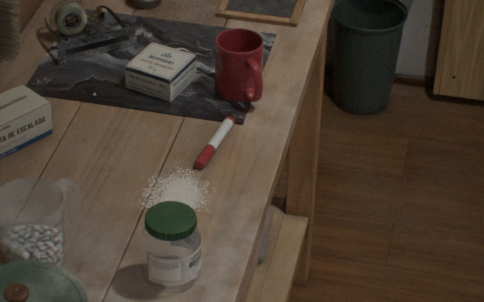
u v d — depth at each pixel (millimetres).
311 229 3022
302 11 2401
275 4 2401
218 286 1779
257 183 1970
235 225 1887
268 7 2391
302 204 2940
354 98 3645
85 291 1765
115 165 2000
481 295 3070
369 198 3366
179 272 1741
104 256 1825
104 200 1929
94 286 1773
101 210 1909
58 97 2148
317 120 2798
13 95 2044
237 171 1994
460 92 3692
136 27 2338
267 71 2230
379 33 3495
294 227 2926
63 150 2030
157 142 2052
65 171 1985
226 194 1946
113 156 2019
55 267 1645
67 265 1808
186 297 1759
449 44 3609
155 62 2159
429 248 3207
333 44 3612
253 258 2008
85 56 2246
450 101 3746
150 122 2097
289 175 2899
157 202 1927
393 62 3602
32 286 1618
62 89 2168
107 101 2141
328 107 3707
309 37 2325
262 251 2818
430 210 3330
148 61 2161
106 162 2006
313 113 2787
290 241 2886
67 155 2019
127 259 1821
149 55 2177
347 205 3340
